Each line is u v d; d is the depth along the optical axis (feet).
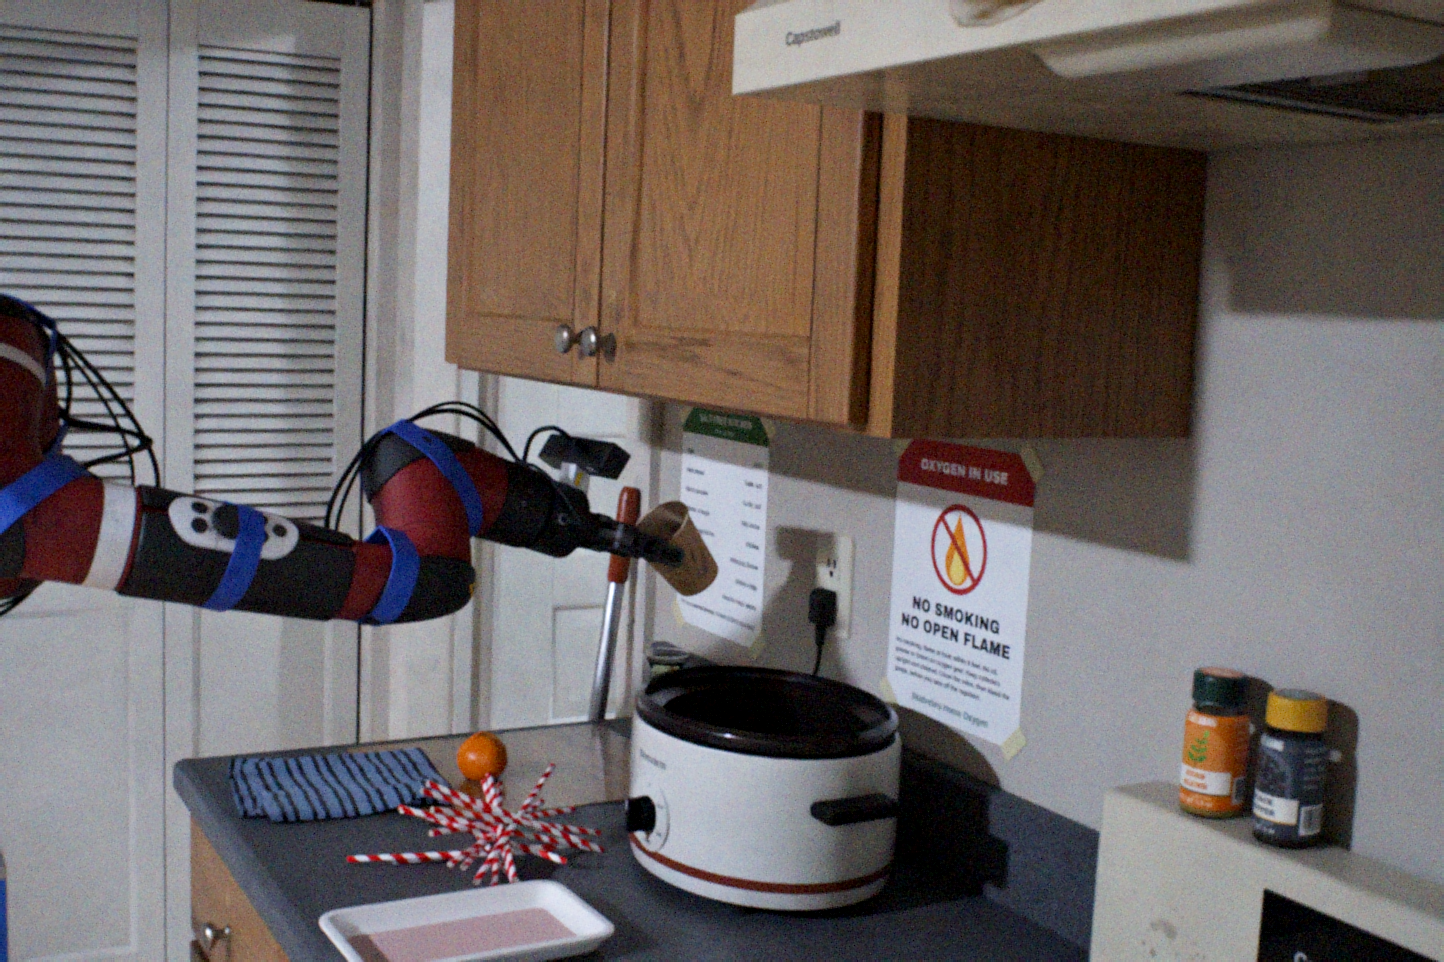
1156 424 4.234
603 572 10.441
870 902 4.890
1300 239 3.957
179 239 9.547
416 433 4.915
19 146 9.078
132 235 9.431
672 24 4.612
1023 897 4.823
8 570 4.061
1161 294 4.189
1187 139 3.931
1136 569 4.482
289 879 4.864
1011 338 3.961
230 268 9.749
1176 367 4.246
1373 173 3.762
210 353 9.787
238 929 5.331
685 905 4.805
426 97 9.616
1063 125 3.771
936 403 3.872
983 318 3.911
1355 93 3.128
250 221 9.786
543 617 10.260
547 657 10.307
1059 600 4.766
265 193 9.798
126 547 4.156
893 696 5.509
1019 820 4.835
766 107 4.165
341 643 10.333
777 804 4.639
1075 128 3.819
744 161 4.268
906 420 3.834
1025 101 3.379
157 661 9.772
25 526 4.022
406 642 9.980
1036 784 4.869
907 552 5.426
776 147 4.125
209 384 9.803
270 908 4.714
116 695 9.706
